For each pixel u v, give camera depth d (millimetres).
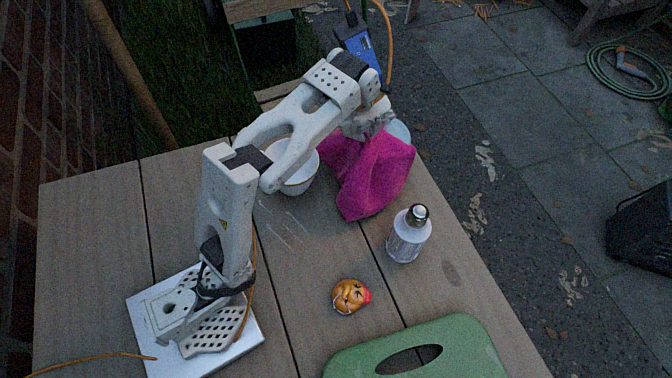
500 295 519
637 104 1805
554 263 1352
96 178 592
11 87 756
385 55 1922
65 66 1063
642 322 1250
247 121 1637
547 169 1572
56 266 515
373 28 2037
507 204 1476
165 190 586
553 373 1158
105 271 514
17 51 819
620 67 1912
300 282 517
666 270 1308
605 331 1232
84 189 580
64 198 571
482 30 2063
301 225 563
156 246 536
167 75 1686
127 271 515
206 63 1822
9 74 763
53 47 1017
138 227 551
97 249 530
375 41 1978
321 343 477
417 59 1916
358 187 520
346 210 541
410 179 616
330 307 501
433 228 570
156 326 397
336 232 560
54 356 456
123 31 1935
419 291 518
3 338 541
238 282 409
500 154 1604
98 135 1158
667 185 1187
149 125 1602
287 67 1831
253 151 333
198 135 1517
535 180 1540
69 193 576
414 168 628
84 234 541
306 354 469
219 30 1876
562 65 1934
